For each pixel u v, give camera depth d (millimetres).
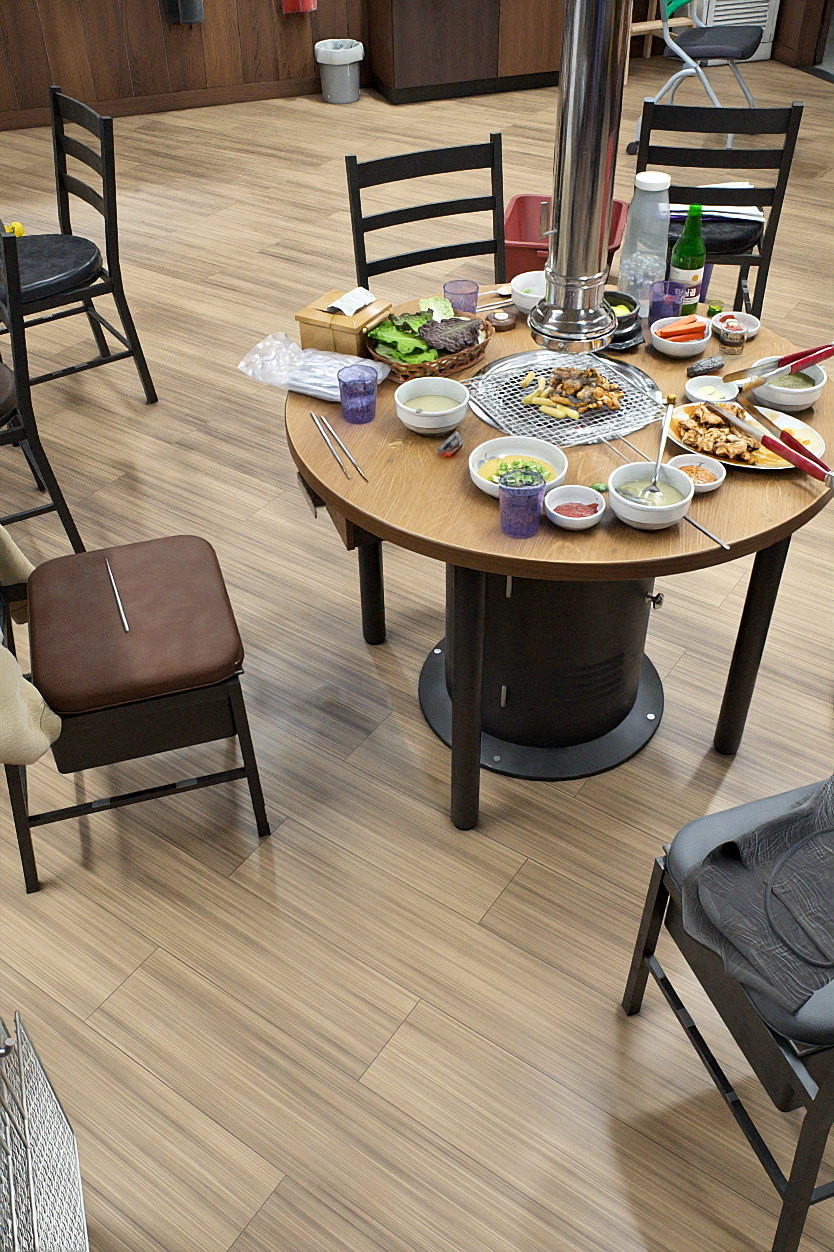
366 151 5363
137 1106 1759
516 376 2071
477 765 2058
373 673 2522
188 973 1941
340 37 6017
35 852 2152
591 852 2124
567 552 1638
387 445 1879
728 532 1668
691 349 2059
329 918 2022
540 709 2213
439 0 5645
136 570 2074
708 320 2122
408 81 5841
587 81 1598
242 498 3078
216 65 5901
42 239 3349
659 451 1709
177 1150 1705
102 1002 1901
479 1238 1598
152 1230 1616
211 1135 1721
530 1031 1844
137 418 3431
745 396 1982
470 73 5920
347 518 1774
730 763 2290
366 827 2182
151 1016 1879
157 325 3933
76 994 1914
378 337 2076
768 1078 1469
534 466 1786
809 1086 1339
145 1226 1620
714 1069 1592
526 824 2179
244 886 2081
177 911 2041
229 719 1985
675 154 3074
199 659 1880
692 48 4945
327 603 2718
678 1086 1766
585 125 1636
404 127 5644
